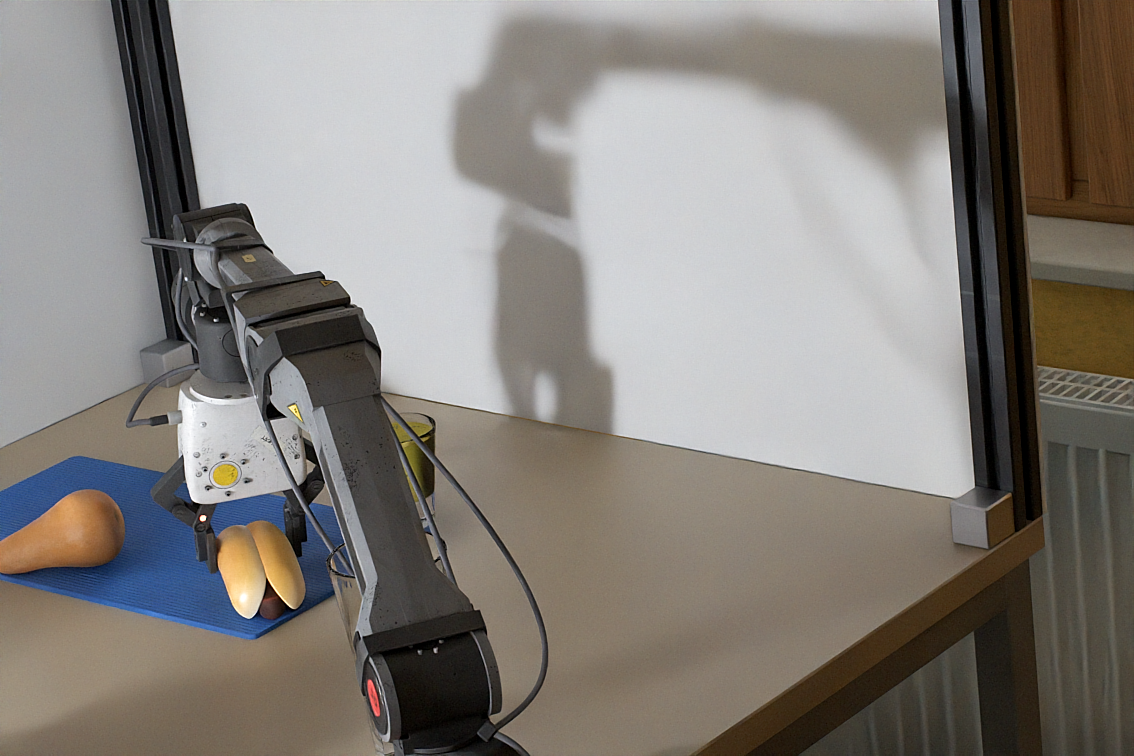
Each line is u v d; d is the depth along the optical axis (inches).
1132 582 121.98
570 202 111.74
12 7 117.95
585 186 111.01
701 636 97.07
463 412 118.26
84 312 122.74
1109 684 124.35
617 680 94.80
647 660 95.88
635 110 108.33
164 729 95.19
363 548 85.17
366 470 86.06
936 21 99.04
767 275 107.00
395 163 116.76
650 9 106.39
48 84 119.80
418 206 116.74
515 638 98.50
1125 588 122.29
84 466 116.98
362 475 85.98
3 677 100.17
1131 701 123.95
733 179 106.55
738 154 106.04
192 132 123.47
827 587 99.44
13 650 102.10
